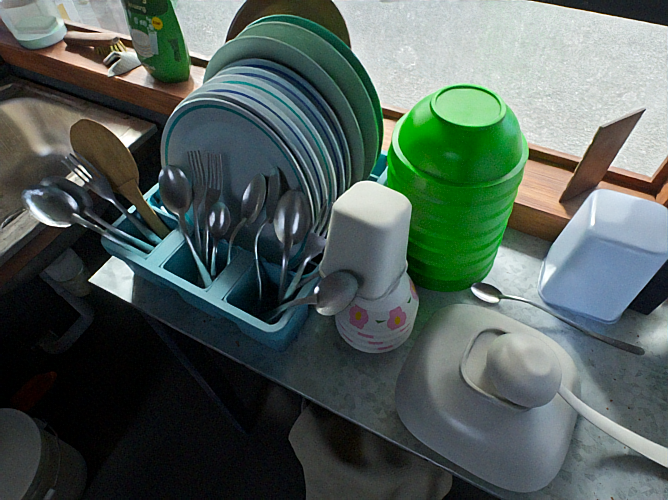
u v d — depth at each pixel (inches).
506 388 14.98
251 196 19.11
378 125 19.96
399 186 17.55
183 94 28.66
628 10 5.46
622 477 15.73
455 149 15.18
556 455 15.50
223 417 46.65
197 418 46.67
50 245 29.40
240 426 42.34
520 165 16.14
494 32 95.30
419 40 94.09
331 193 18.74
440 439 16.20
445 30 96.46
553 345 17.34
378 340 18.02
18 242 25.09
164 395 48.31
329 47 17.80
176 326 20.16
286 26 18.19
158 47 27.16
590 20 97.56
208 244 20.34
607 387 17.76
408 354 18.88
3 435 36.45
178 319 20.38
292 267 19.74
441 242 18.13
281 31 18.57
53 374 48.59
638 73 84.01
